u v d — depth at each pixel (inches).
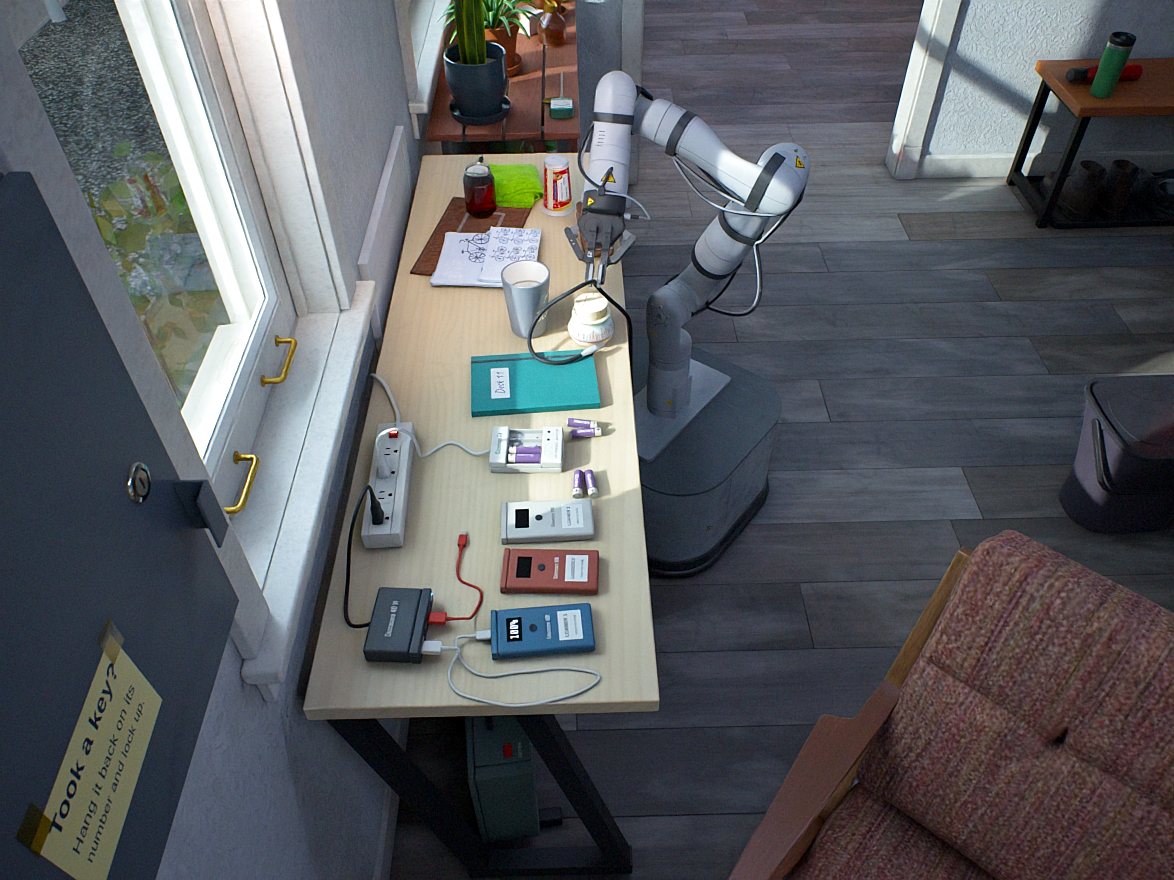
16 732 17.29
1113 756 43.84
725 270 68.27
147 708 22.47
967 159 134.12
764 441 82.01
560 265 69.46
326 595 52.36
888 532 87.95
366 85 65.50
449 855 66.73
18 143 23.01
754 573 84.61
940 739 49.00
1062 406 100.41
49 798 18.28
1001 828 47.69
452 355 61.92
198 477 33.48
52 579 18.58
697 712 74.68
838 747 49.24
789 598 82.59
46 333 18.55
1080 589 44.69
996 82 126.29
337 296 56.08
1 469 17.01
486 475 53.99
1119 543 86.81
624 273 119.12
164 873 31.53
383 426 55.33
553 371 59.87
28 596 17.76
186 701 24.73
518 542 50.21
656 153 142.20
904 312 112.72
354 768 57.88
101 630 20.43
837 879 49.94
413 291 67.21
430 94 84.04
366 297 57.70
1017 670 45.93
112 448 21.09
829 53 168.92
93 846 19.87
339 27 58.14
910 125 129.82
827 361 106.18
